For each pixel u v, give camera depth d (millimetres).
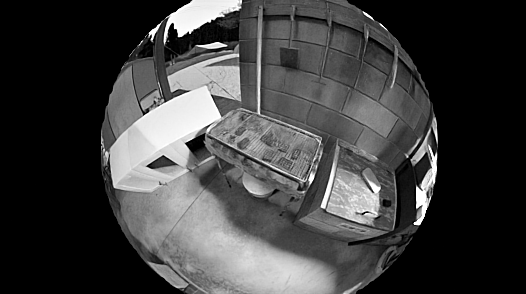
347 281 388
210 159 1323
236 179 1195
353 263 557
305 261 679
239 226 888
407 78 220
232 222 906
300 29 426
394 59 203
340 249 715
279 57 624
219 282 466
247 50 665
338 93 608
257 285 503
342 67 486
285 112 905
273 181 520
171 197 952
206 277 472
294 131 685
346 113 661
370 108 540
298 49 494
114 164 293
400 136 480
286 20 404
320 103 717
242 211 984
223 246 743
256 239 823
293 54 532
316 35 417
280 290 462
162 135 558
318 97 697
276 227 905
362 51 343
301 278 553
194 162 1055
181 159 840
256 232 866
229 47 18329
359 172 598
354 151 712
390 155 608
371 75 410
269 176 510
